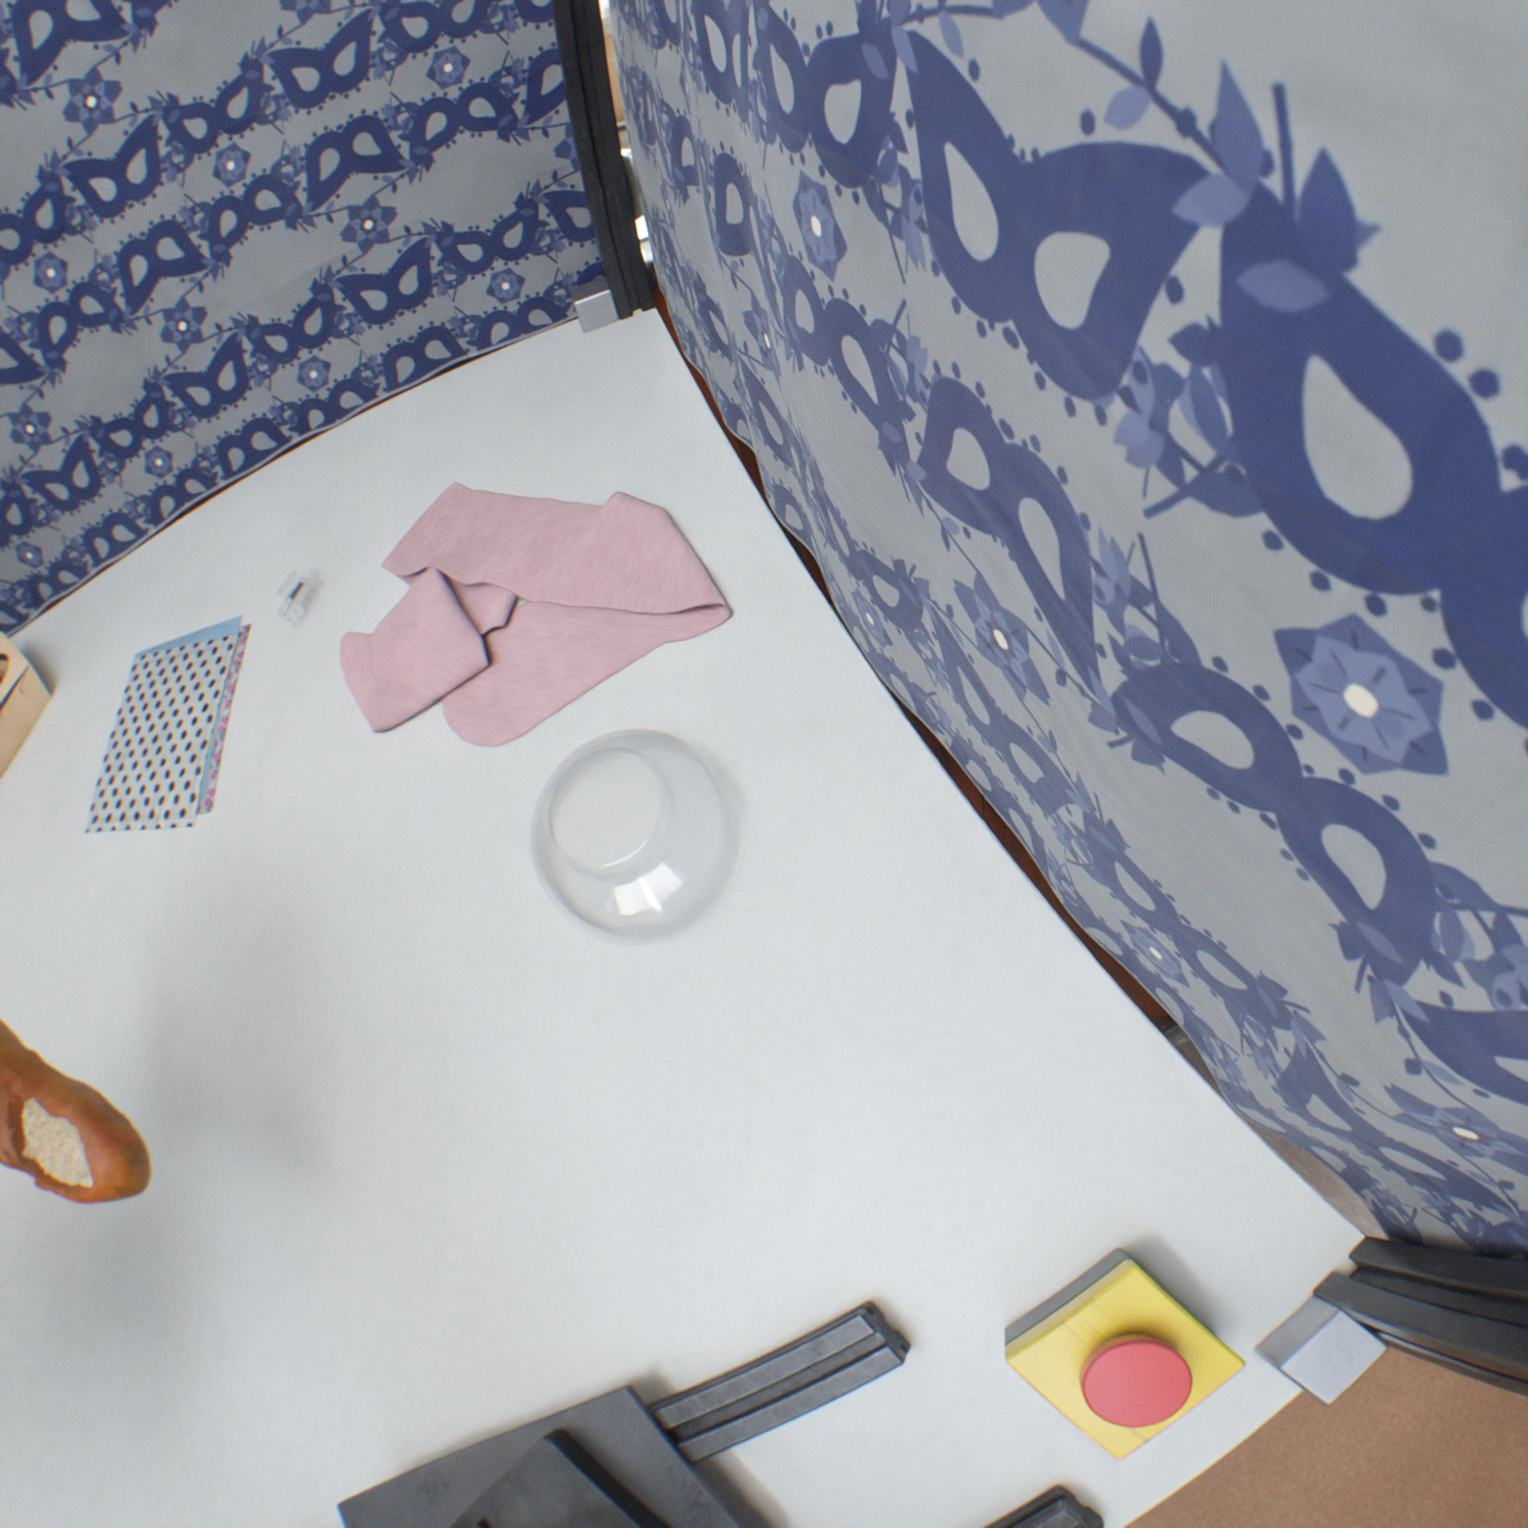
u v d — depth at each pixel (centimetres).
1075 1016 32.1
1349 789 15.1
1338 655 13.6
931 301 20.2
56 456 22.7
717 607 44.9
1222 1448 16.6
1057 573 20.7
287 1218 11.3
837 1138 26.0
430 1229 15.4
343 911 25.0
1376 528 11.7
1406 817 14.1
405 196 45.3
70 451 24.0
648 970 29.4
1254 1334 21.3
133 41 16.7
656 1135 23.8
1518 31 6.8
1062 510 19.0
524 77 47.5
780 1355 16.2
